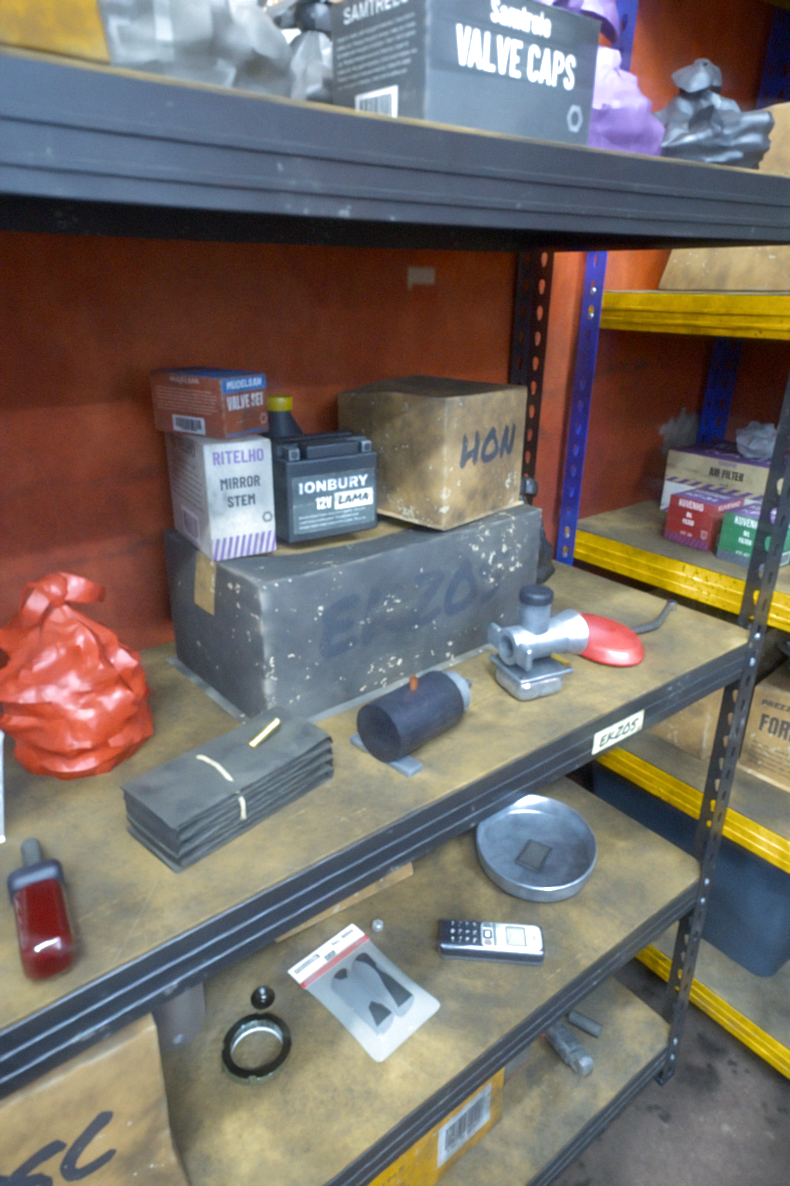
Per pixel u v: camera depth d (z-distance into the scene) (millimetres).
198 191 403
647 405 1497
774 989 1393
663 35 1217
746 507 1228
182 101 386
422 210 491
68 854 627
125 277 832
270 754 675
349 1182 795
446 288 1105
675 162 630
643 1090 1322
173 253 856
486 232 1101
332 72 545
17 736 708
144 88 374
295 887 613
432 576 863
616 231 609
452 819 719
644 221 626
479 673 915
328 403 1040
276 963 1008
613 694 873
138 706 749
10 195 735
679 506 1294
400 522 970
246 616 752
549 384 1304
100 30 359
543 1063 1256
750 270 1152
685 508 1286
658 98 1254
